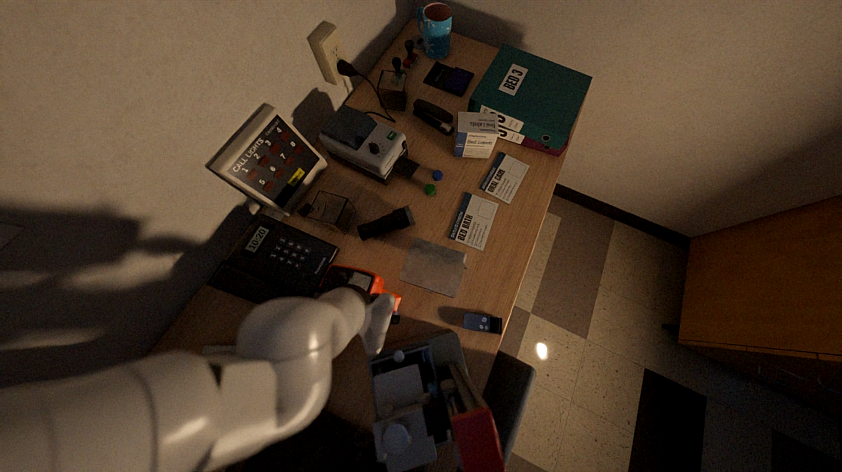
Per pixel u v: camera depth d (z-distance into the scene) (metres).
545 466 1.111
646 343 1.295
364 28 0.767
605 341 1.292
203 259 0.597
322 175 0.725
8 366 0.376
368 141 0.644
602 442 1.148
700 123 0.888
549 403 1.192
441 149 0.769
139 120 0.394
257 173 0.568
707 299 1.164
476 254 0.662
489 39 0.952
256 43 0.503
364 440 0.518
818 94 0.700
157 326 0.563
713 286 1.163
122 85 0.362
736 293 1.062
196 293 0.607
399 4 0.875
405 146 0.674
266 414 0.166
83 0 0.304
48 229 0.355
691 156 1.002
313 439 0.516
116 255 0.440
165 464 0.120
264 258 0.584
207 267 0.616
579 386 1.220
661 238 1.488
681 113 0.887
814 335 0.802
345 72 0.676
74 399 0.109
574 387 1.218
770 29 0.637
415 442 0.344
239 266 0.566
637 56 0.802
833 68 0.648
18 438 0.093
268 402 0.170
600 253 1.449
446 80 0.860
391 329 0.594
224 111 0.502
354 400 0.545
